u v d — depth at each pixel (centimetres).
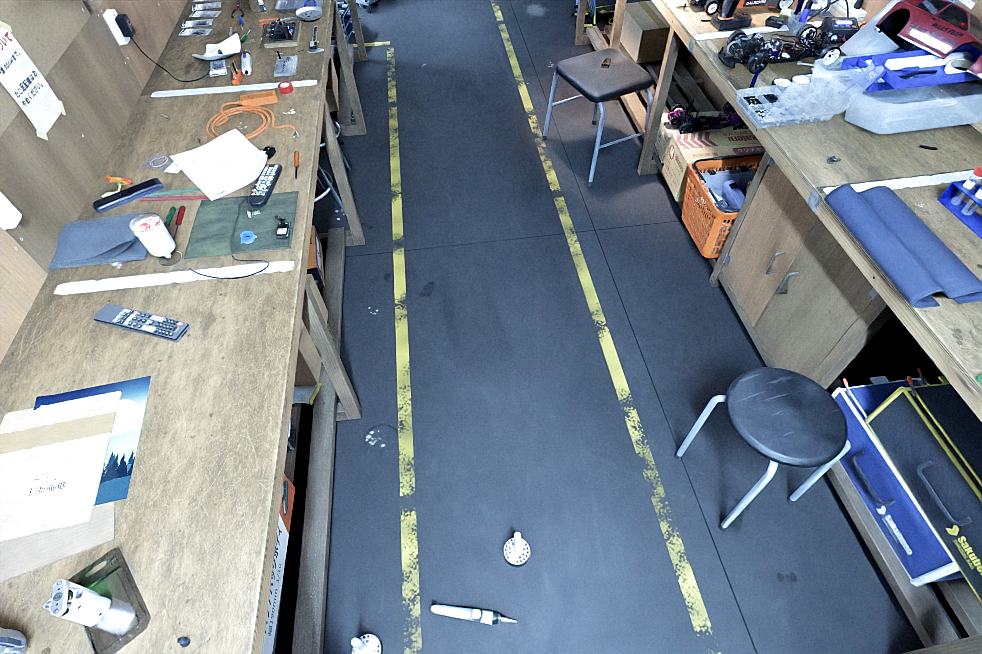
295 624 145.8
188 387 114.5
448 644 150.8
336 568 163.8
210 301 129.5
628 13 331.8
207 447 105.8
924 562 143.9
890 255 127.4
